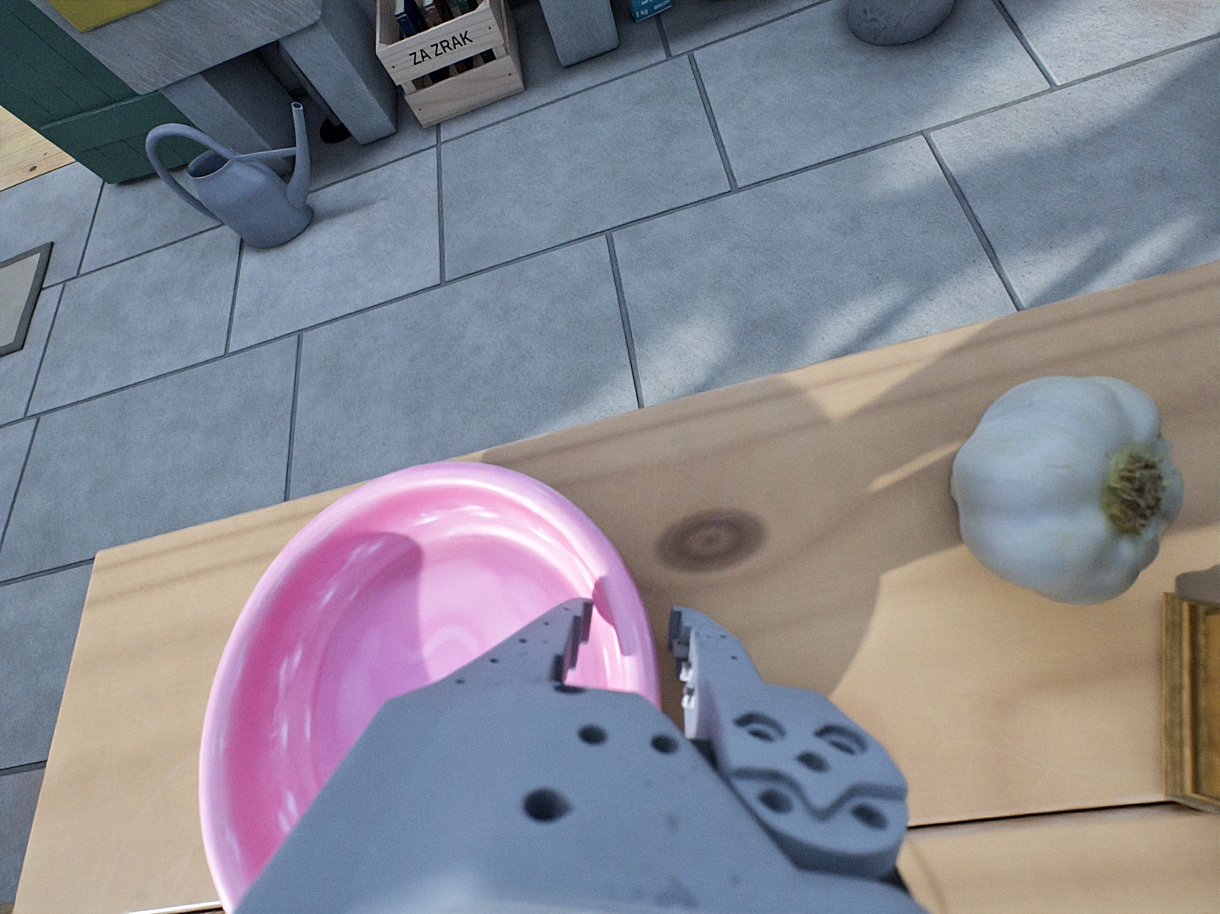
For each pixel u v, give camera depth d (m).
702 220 1.126
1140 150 0.945
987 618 0.132
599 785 0.053
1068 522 0.105
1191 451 0.134
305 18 1.177
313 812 0.055
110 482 1.298
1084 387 0.108
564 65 1.391
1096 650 0.125
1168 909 0.109
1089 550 0.105
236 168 1.283
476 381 1.128
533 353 1.116
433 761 0.062
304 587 0.158
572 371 1.078
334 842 0.052
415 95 1.382
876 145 1.088
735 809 0.052
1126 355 0.145
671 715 0.142
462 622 0.156
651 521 0.162
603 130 1.290
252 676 0.149
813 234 1.049
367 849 0.052
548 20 1.293
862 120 1.113
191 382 1.348
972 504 0.116
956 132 1.048
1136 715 0.120
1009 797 0.120
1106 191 0.935
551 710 0.063
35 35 1.333
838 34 1.210
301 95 1.670
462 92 1.393
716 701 0.072
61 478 1.344
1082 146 0.974
